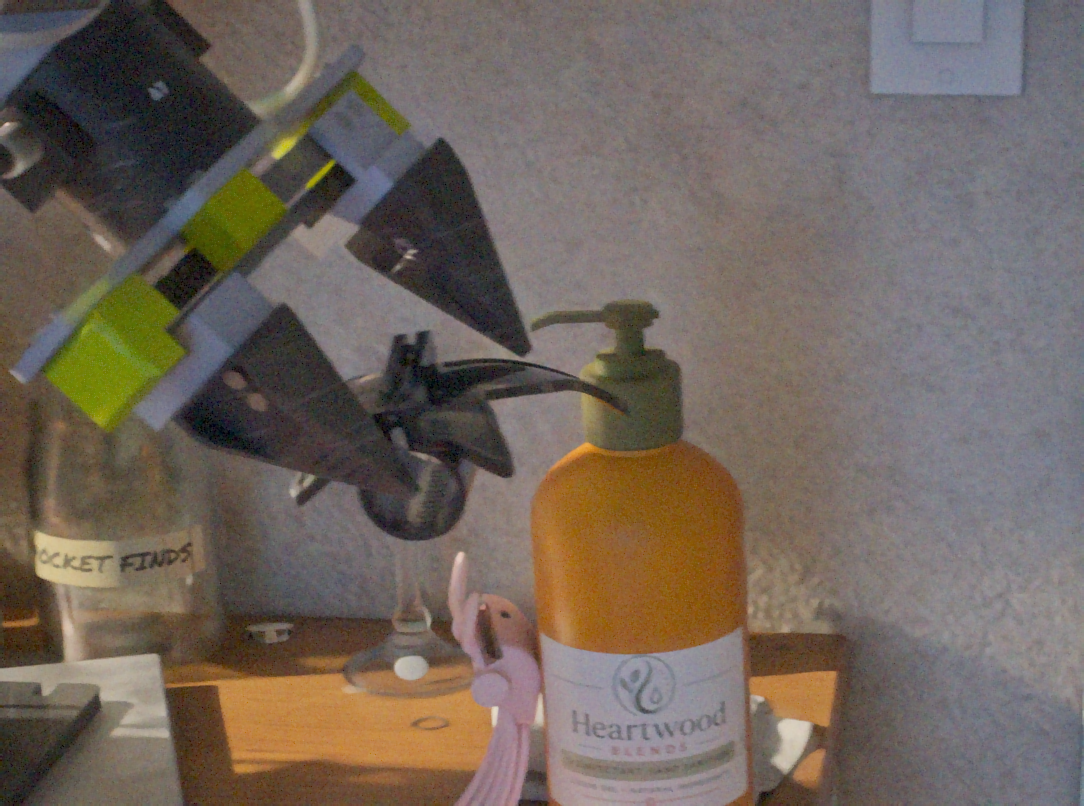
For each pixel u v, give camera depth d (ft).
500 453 2.199
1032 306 3.885
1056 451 3.962
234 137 2.184
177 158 2.157
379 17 3.817
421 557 4.113
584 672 3.052
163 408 2.149
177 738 3.683
